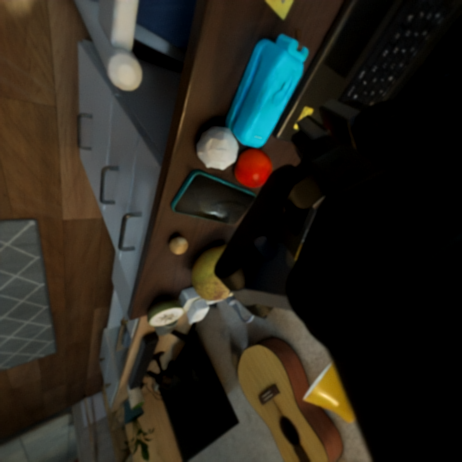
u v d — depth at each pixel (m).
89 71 0.666
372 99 0.427
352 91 0.389
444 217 0.054
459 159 0.061
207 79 0.279
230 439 1.418
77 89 0.845
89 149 0.761
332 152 0.085
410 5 0.335
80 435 2.613
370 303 0.050
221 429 1.145
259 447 1.220
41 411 2.469
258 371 1.011
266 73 0.269
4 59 0.727
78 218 1.178
